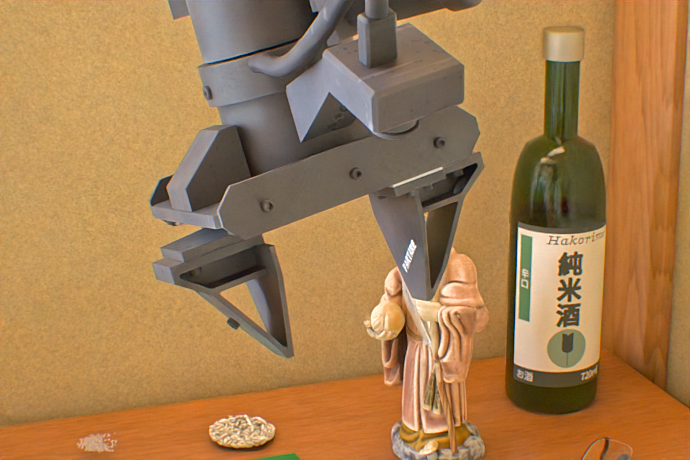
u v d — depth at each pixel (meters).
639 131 1.246
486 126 1.253
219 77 0.570
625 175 1.276
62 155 1.134
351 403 1.205
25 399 1.177
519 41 1.242
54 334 1.171
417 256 0.611
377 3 0.478
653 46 1.209
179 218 0.582
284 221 0.549
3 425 1.177
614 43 1.270
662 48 1.196
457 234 1.271
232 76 0.566
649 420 1.167
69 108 1.126
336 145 0.573
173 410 1.191
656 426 1.156
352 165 0.559
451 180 0.625
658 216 1.231
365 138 0.561
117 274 1.176
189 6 0.577
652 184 1.235
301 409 1.193
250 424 1.145
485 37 1.230
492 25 1.229
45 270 1.154
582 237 1.138
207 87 0.577
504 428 1.156
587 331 1.165
